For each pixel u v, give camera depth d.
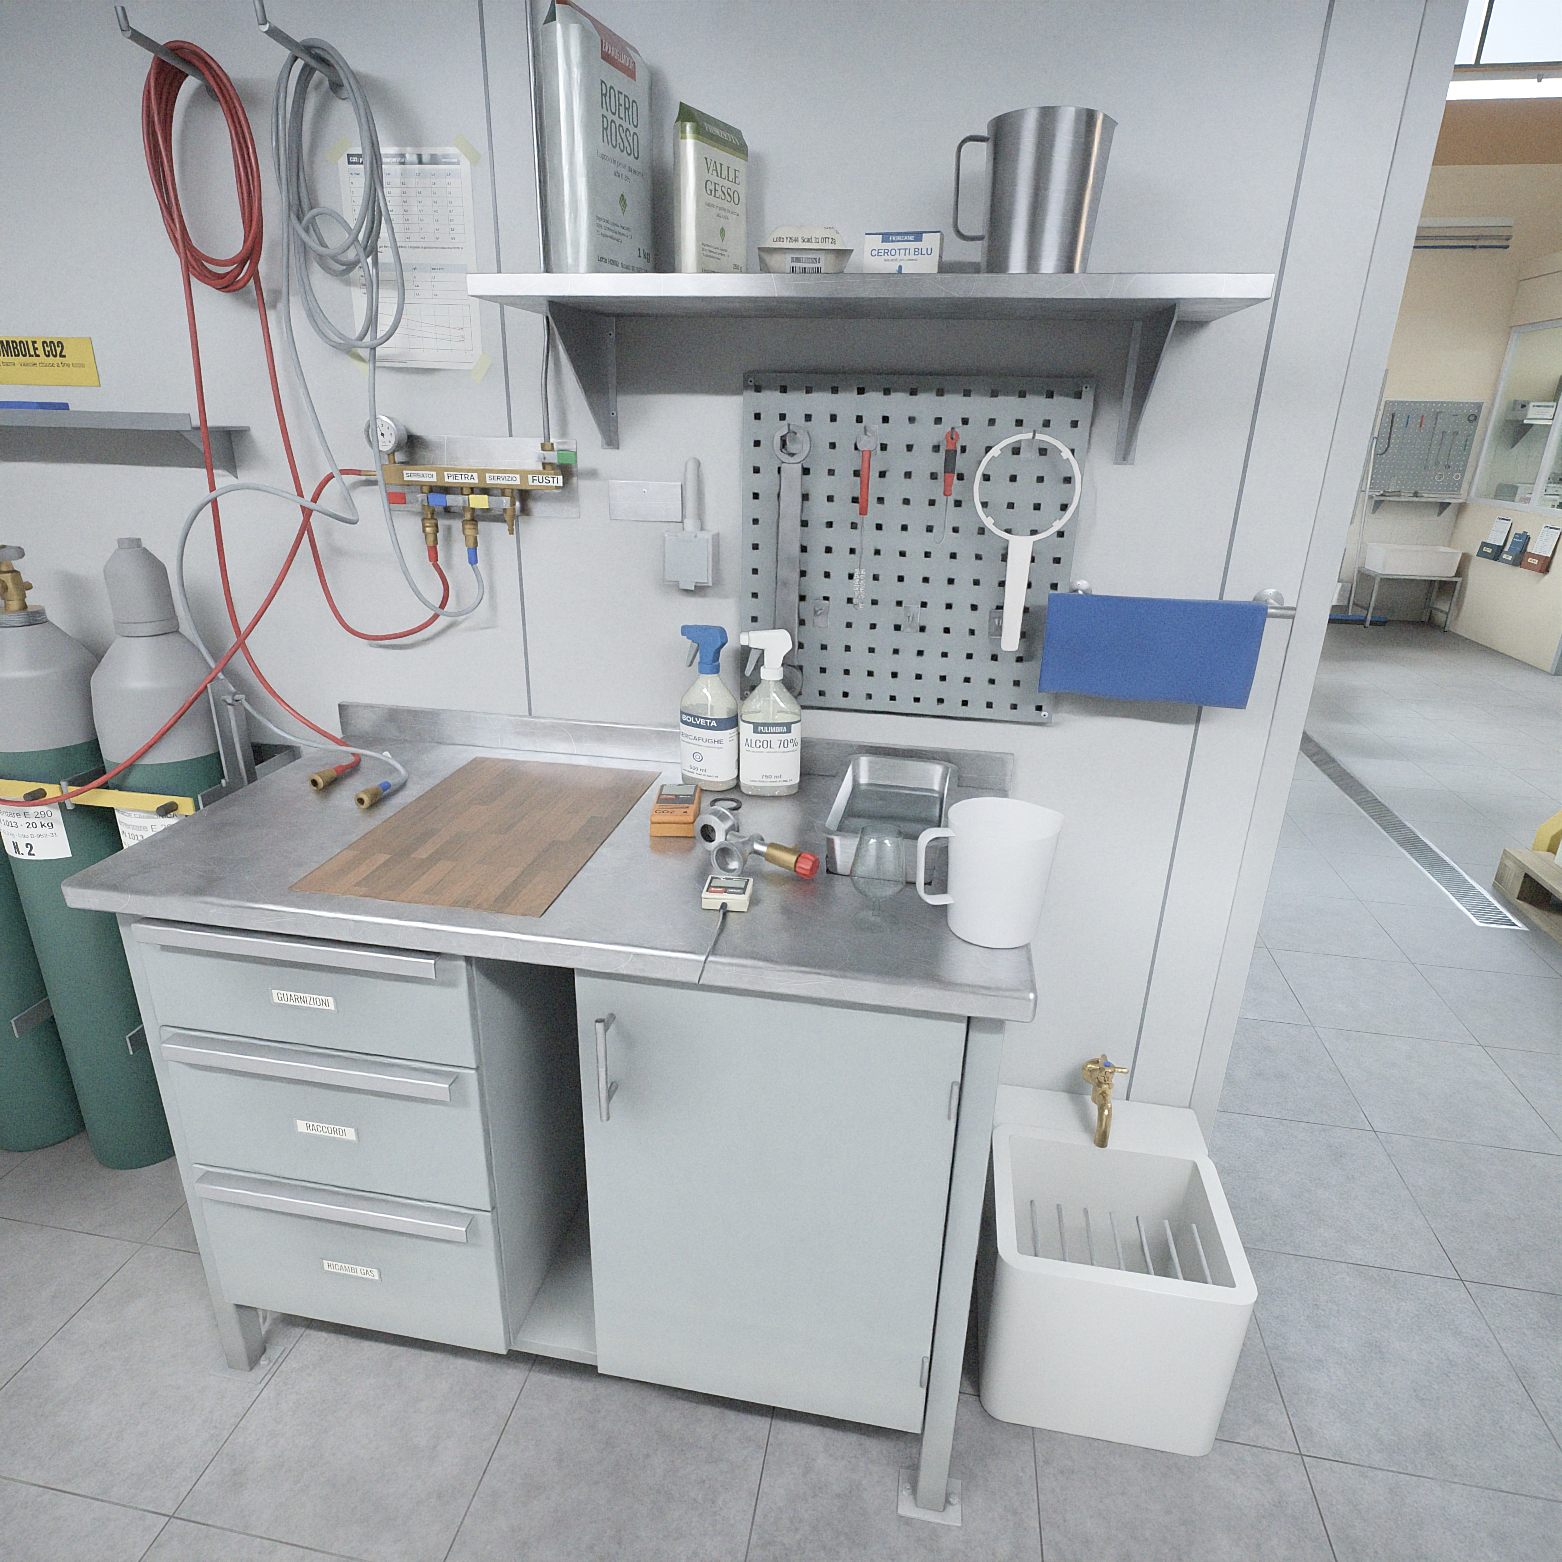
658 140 1.339
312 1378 1.534
